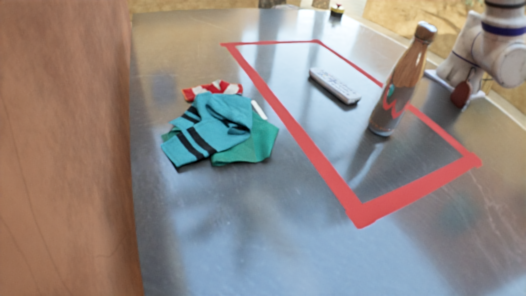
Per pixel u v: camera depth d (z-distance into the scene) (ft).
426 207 1.323
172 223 1.096
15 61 0.533
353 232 1.165
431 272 1.022
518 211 1.341
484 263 1.050
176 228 1.081
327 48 3.134
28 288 0.388
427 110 2.219
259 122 1.662
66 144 0.886
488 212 1.324
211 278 0.937
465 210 1.326
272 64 2.525
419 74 1.427
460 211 1.318
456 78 2.614
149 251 0.982
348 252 1.083
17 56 0.545
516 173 1.664
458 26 12.899
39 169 0.624
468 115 2.295
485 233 1.200
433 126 2.010
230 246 1.051
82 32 1.347
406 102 1.555
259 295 0.909
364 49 3.342
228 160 1.392
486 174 1.607
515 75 1.842
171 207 1.159
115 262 1.126
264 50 2.803
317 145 1.630
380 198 1.343
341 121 1.878
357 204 1.297
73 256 0.699
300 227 1.160
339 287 0.958
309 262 1.032
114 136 1.898
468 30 2.348
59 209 0.700
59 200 0.717
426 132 1.921
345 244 1.113
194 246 1.029
